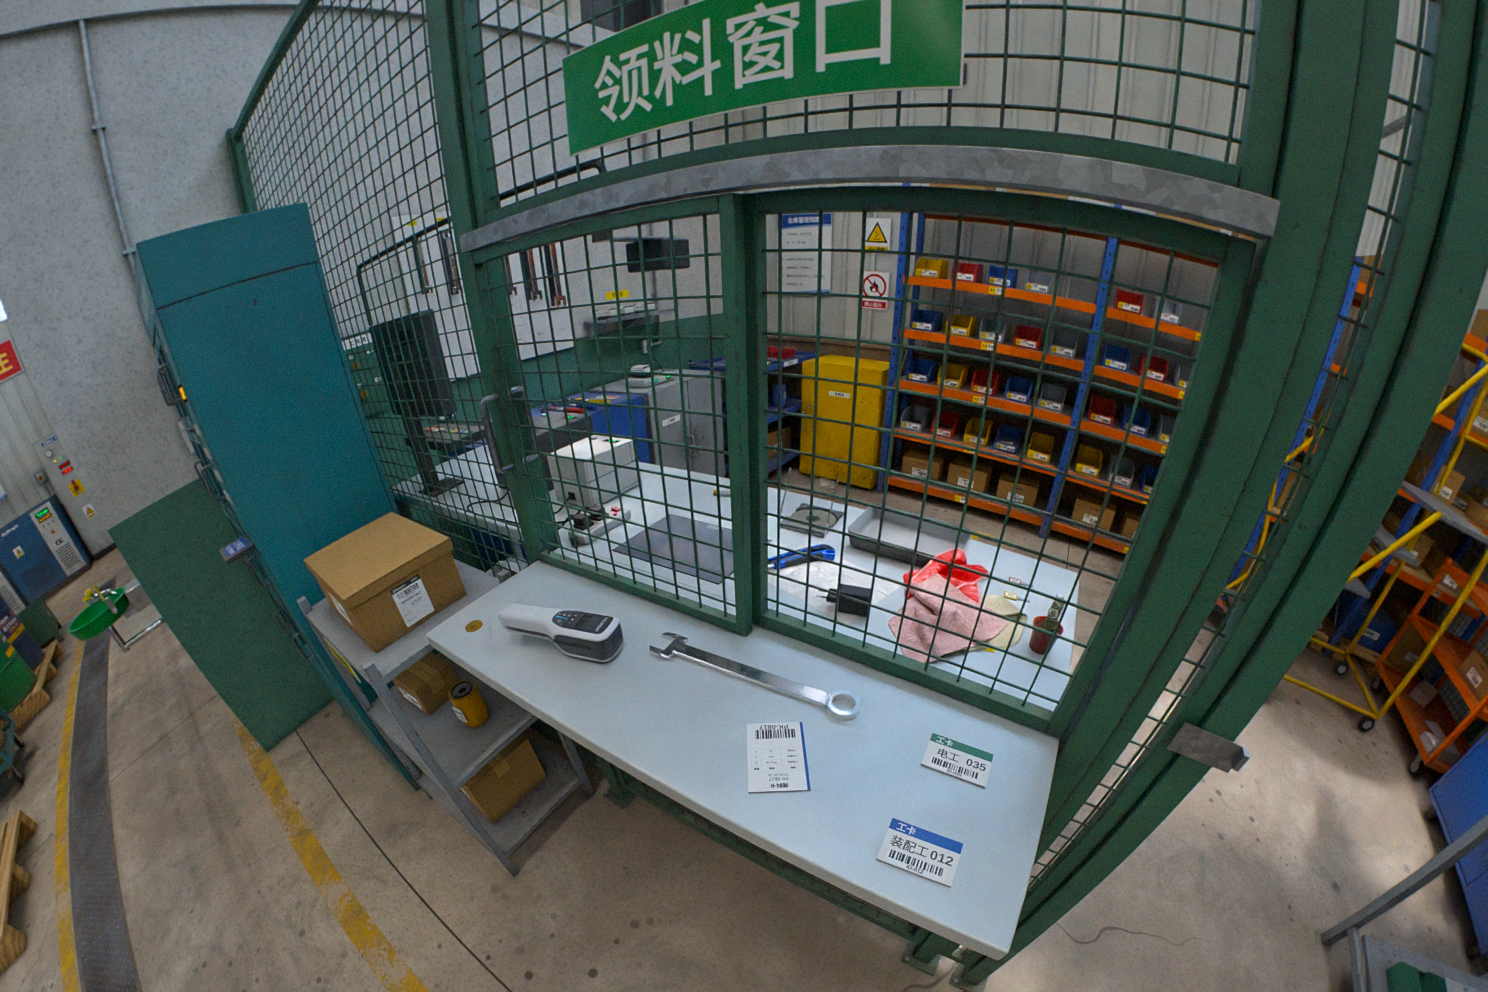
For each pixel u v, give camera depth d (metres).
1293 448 1.784
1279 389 0.284
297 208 0.707
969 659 0.779
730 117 2.576
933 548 1.042
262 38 0.625
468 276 0.688
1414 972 0.681
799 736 0.667
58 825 1.305
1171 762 0.555
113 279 0.708
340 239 1.311
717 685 0.746
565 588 0.954
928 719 0.687
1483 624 1.323
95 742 1.747
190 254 0.564
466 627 0.866
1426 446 1.540
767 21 0.288
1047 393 2.771
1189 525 0.400
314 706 1.970
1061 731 0.637
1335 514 0.302
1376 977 0.788
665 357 3.194
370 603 0.912
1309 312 0.238
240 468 0.875
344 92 0.977
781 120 2.582
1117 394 2.624
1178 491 0.398
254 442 0.883
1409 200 0.132
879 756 0.642
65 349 0.669
